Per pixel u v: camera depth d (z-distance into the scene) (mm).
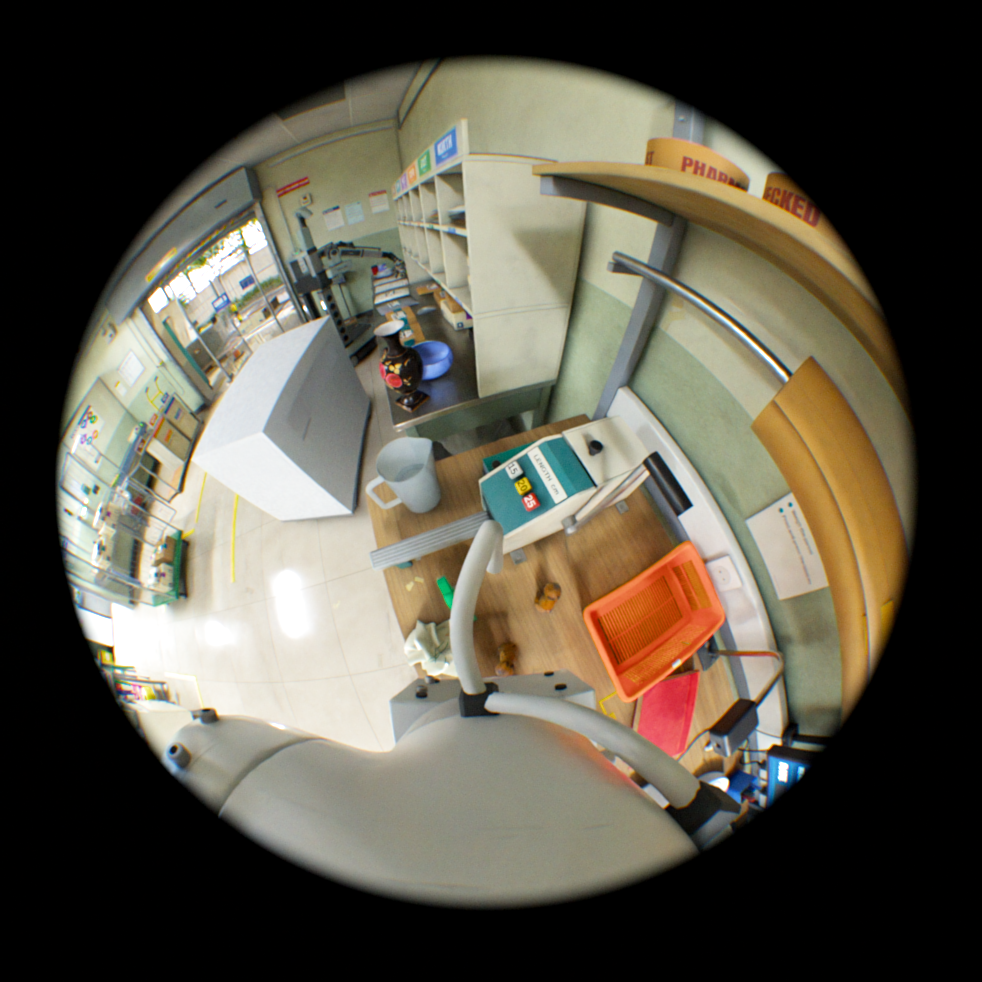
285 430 845
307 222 1413
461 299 632
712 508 414
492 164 234
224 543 1410
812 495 115
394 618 1238
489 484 488
